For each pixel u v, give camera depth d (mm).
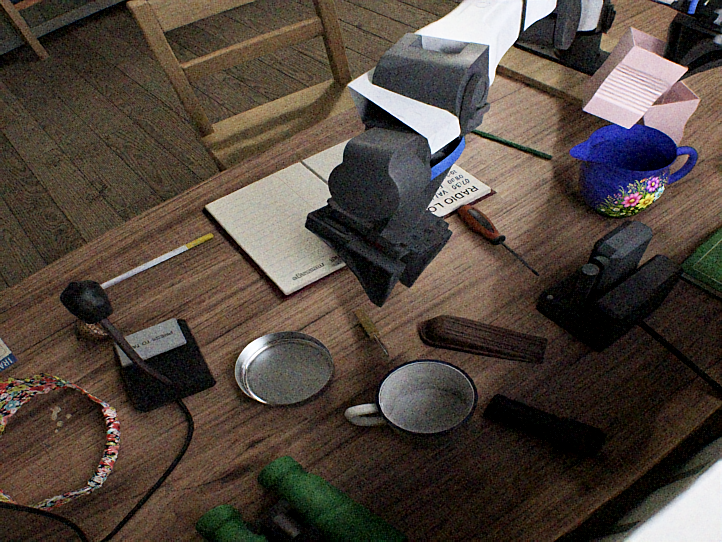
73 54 2567
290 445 598
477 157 815
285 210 780
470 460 566
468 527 526
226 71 2280
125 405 648
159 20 1065
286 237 751
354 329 673
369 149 414
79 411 649
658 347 611
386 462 575
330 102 1368
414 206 515
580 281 535
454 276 700
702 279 634
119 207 1876
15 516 578
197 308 717
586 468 545
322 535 501
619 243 512
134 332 707
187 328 680
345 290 707
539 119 848
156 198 1878
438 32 453
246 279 735
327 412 616
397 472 567
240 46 1202
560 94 865
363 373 638
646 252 686
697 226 699
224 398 639
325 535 498
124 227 818
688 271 643
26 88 2441
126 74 2378
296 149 870
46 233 1851
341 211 539
